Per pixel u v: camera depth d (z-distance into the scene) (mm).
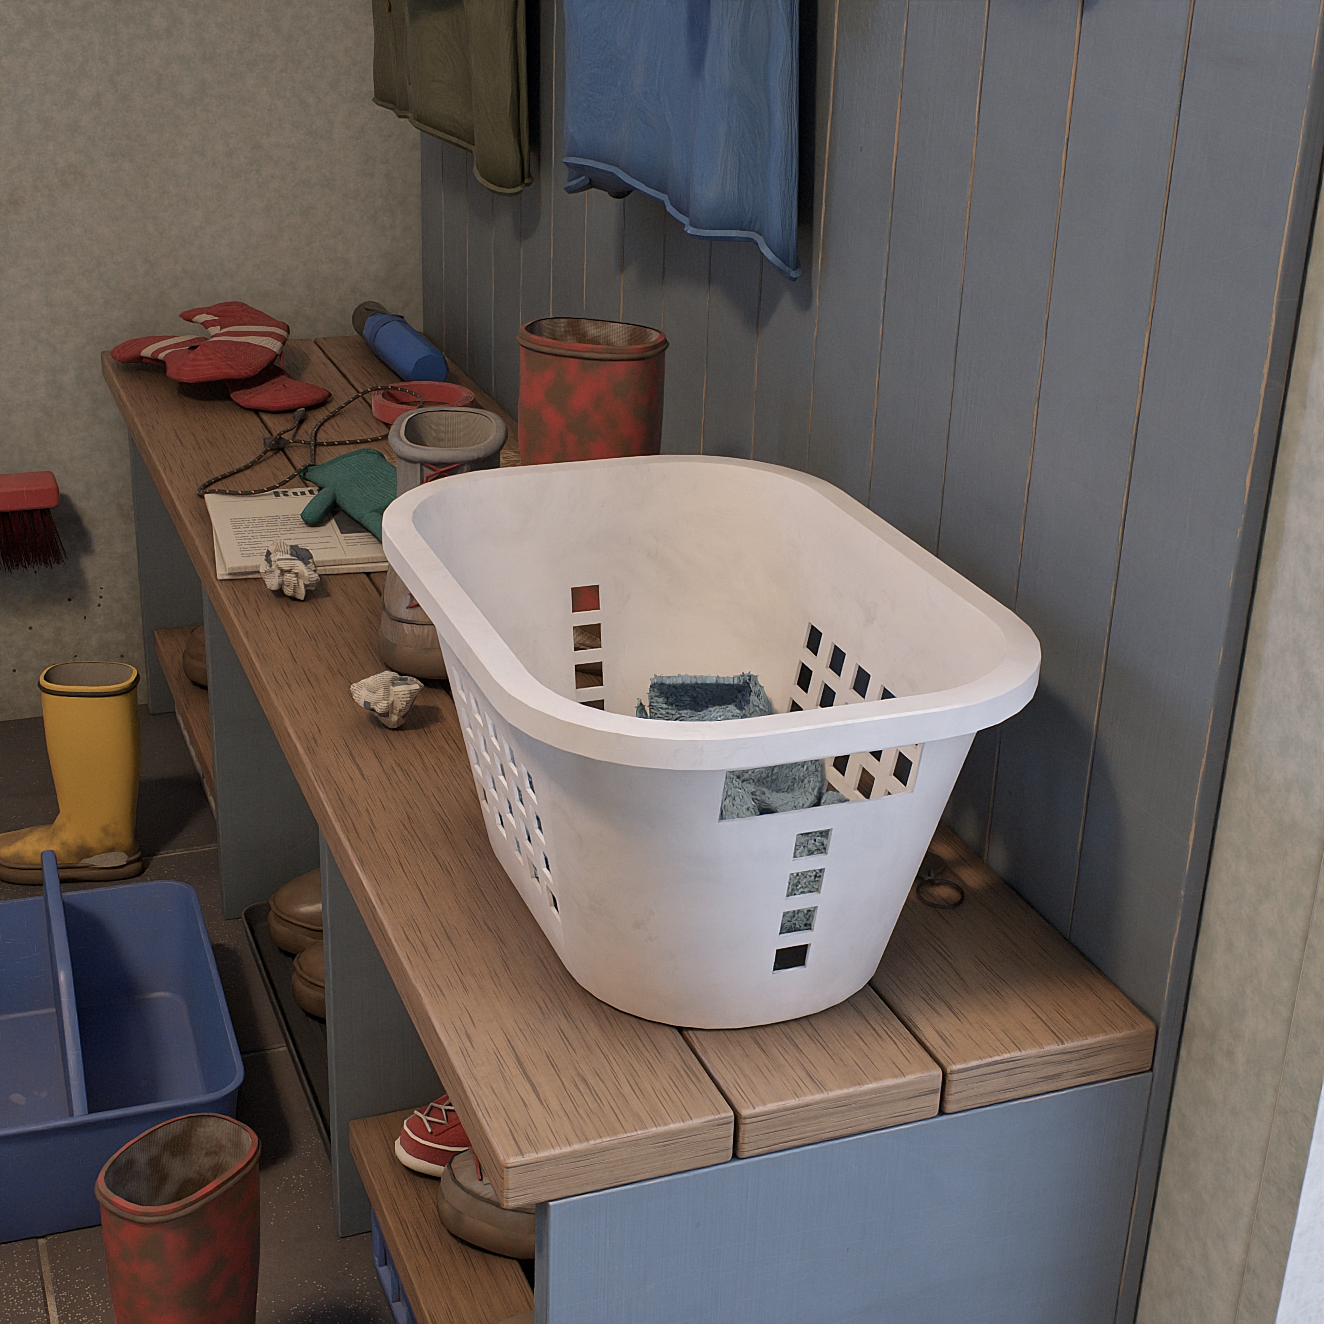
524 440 1470
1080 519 1141
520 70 1903
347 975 1531
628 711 1366
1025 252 1163
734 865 1029
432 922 1196
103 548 2447
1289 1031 1050
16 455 2366
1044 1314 1182
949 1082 1082
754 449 1560
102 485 2417
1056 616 1177
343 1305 1555
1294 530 994
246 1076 1823
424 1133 1507
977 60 1188
